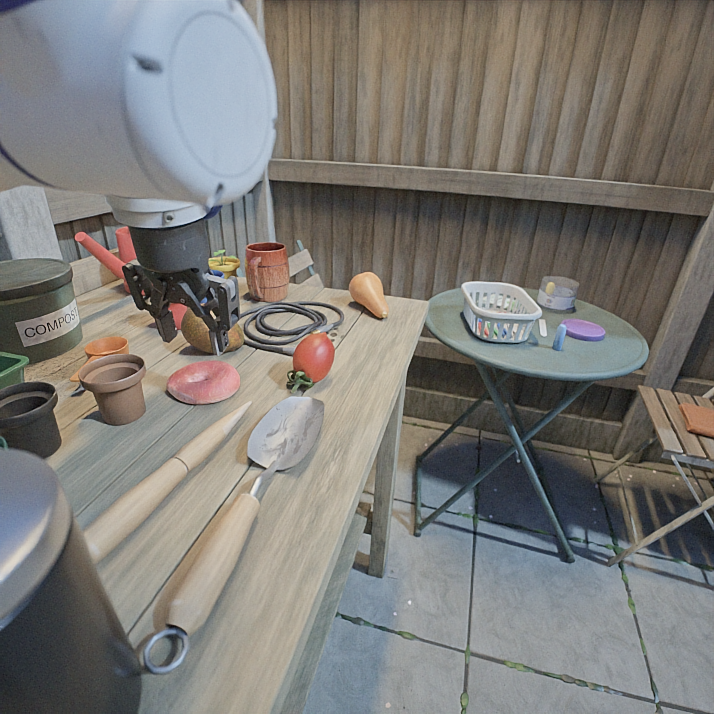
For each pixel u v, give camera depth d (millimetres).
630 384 1585
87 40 165
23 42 162
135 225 388
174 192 201
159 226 390
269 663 282
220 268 858
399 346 713
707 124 1207
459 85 1339
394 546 1339
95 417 512
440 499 1520
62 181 230
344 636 1088
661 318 1496
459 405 1855
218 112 198
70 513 203
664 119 1236
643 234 1386
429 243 1597
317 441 490
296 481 433
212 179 205
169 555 351
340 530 382
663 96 1210
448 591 1209
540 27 1220
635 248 1412
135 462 447
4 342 587
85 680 199
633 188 1303
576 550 1343
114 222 1016
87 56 166
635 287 1469
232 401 554
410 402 1916
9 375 512
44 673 175
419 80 1366
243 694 264
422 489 1560
